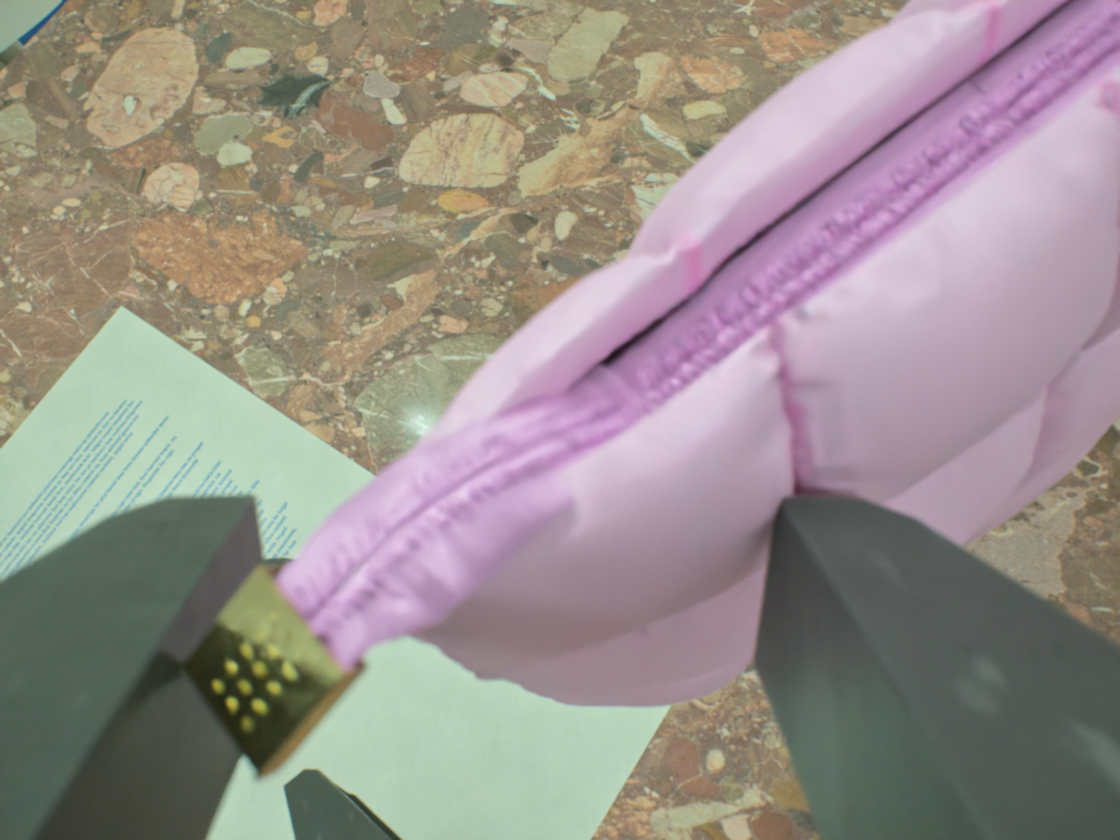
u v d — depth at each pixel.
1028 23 0.101
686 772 0.387
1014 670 0.068
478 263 0.497
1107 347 0.126
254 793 0.407
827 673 0.081
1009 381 0.096
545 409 0.087
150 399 0.491
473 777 0.397
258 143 0.549
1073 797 0.056
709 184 0.091
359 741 0.409
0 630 0.069
